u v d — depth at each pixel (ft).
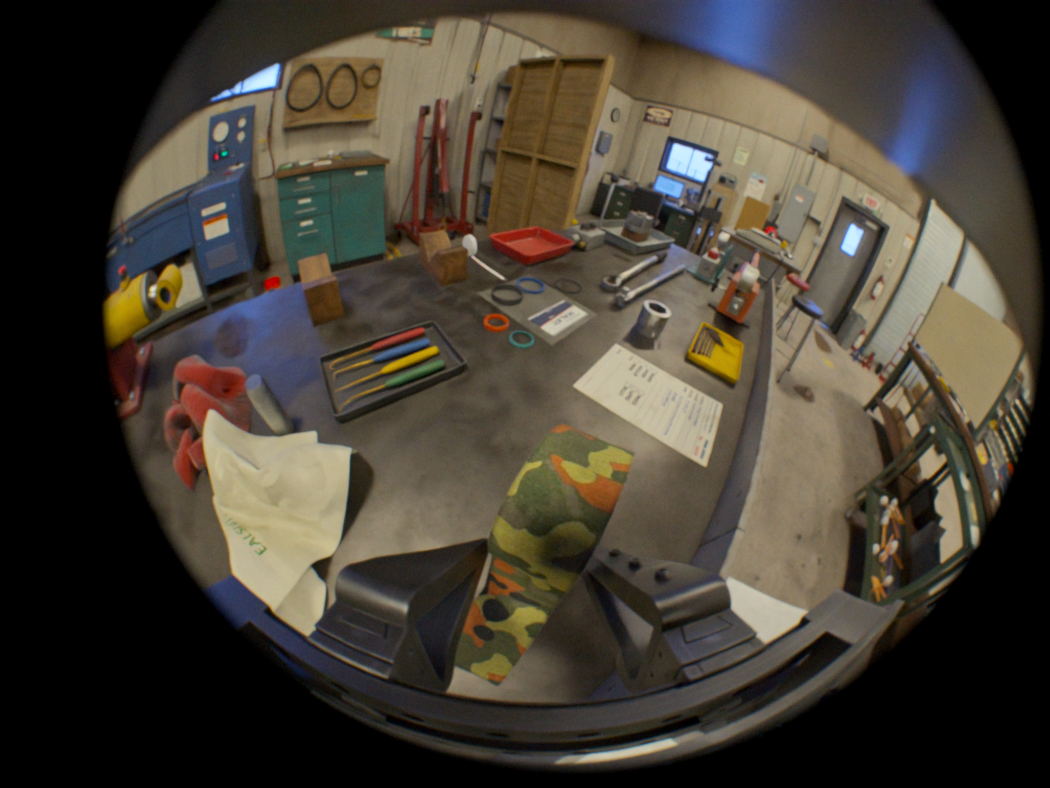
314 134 4.780
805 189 10.418
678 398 1.345
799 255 11.873
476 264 2.066
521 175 8.861
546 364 1.358
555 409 1.137
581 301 1.964
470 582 0.215
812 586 1.757
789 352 8.240
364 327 1.205
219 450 0.260
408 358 1.085
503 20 7.410
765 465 4.073
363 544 0.464
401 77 5.798
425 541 0.557
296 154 4.607
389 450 0.765
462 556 0.213
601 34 11.020
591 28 10.357
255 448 0.446
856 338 10.265
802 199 10.676
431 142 7.478
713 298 2.664
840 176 9.188
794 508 3.203
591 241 2.838
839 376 7.646
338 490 0.491
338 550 0.405
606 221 3.770
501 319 1.570
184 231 1.569
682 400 1.337
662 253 3.153
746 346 1.987
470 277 1.883
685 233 13.345
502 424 1.009
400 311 1.392
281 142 4.014
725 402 1.387
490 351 1.335
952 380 2.170
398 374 1.041
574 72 6.489
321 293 1.053
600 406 1.207
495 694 0.183
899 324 8.350
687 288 2.700
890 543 1.331
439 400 1.015
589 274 2.388
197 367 0.373
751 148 11.831
